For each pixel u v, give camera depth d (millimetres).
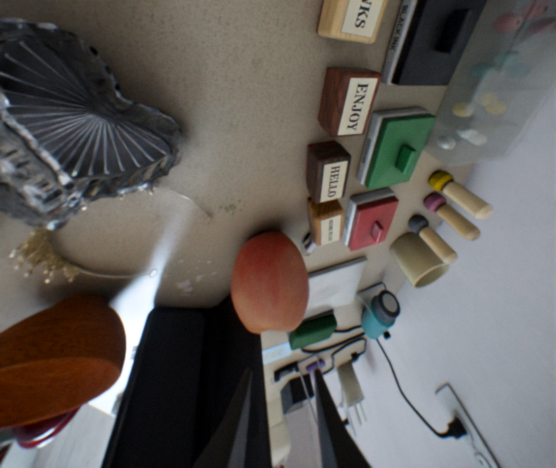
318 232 192
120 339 169
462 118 216
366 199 221
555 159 209
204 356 212
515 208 244
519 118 234
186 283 221
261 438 148
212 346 226
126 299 207
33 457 1362
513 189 244
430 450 402
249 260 174
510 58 171
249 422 159
